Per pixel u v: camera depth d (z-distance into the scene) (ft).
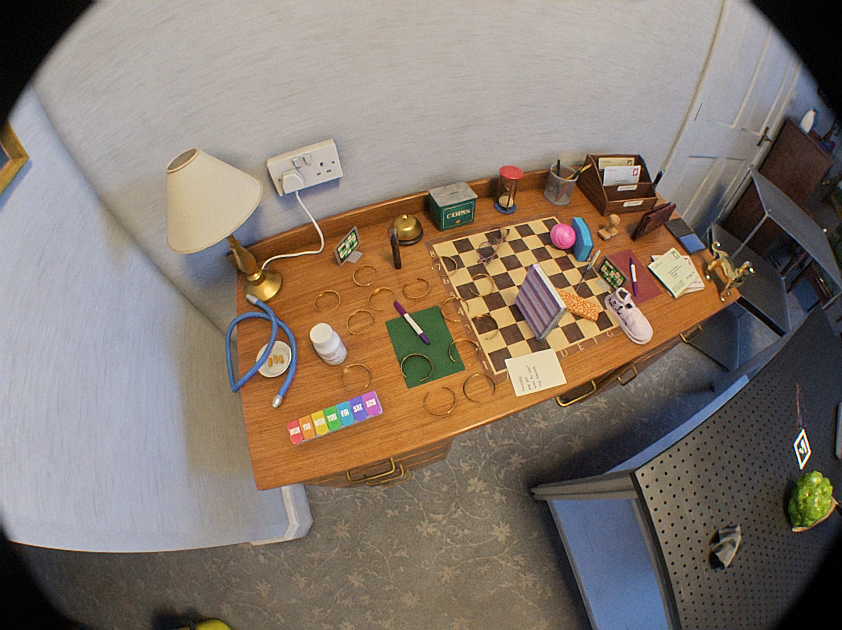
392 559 3.477
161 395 1.924
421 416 1.985
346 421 1.901
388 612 3.106
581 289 2.382
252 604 3.055
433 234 2.696
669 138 2.765
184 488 1.778
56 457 0.790
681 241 2.578
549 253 2.561
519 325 2.255
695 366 4.452
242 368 2.180
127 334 1.693
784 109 2.182
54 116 0.775
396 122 2.058
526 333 2.223
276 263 2.638
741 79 1.888
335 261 2.604
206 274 2.586
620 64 1.870
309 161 1.990
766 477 1.316
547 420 4.267
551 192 2.774
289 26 1.212
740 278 2.024
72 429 0.972
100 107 0.989
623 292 2.187
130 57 0.865
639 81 2.038
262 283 2.401
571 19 1.490
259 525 2.556
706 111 2.405
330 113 1.835
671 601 1.116
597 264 2.497
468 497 3.842
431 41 1.562
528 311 2.173
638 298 2.323
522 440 4.160
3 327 0.606
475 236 2.668
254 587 3.196
